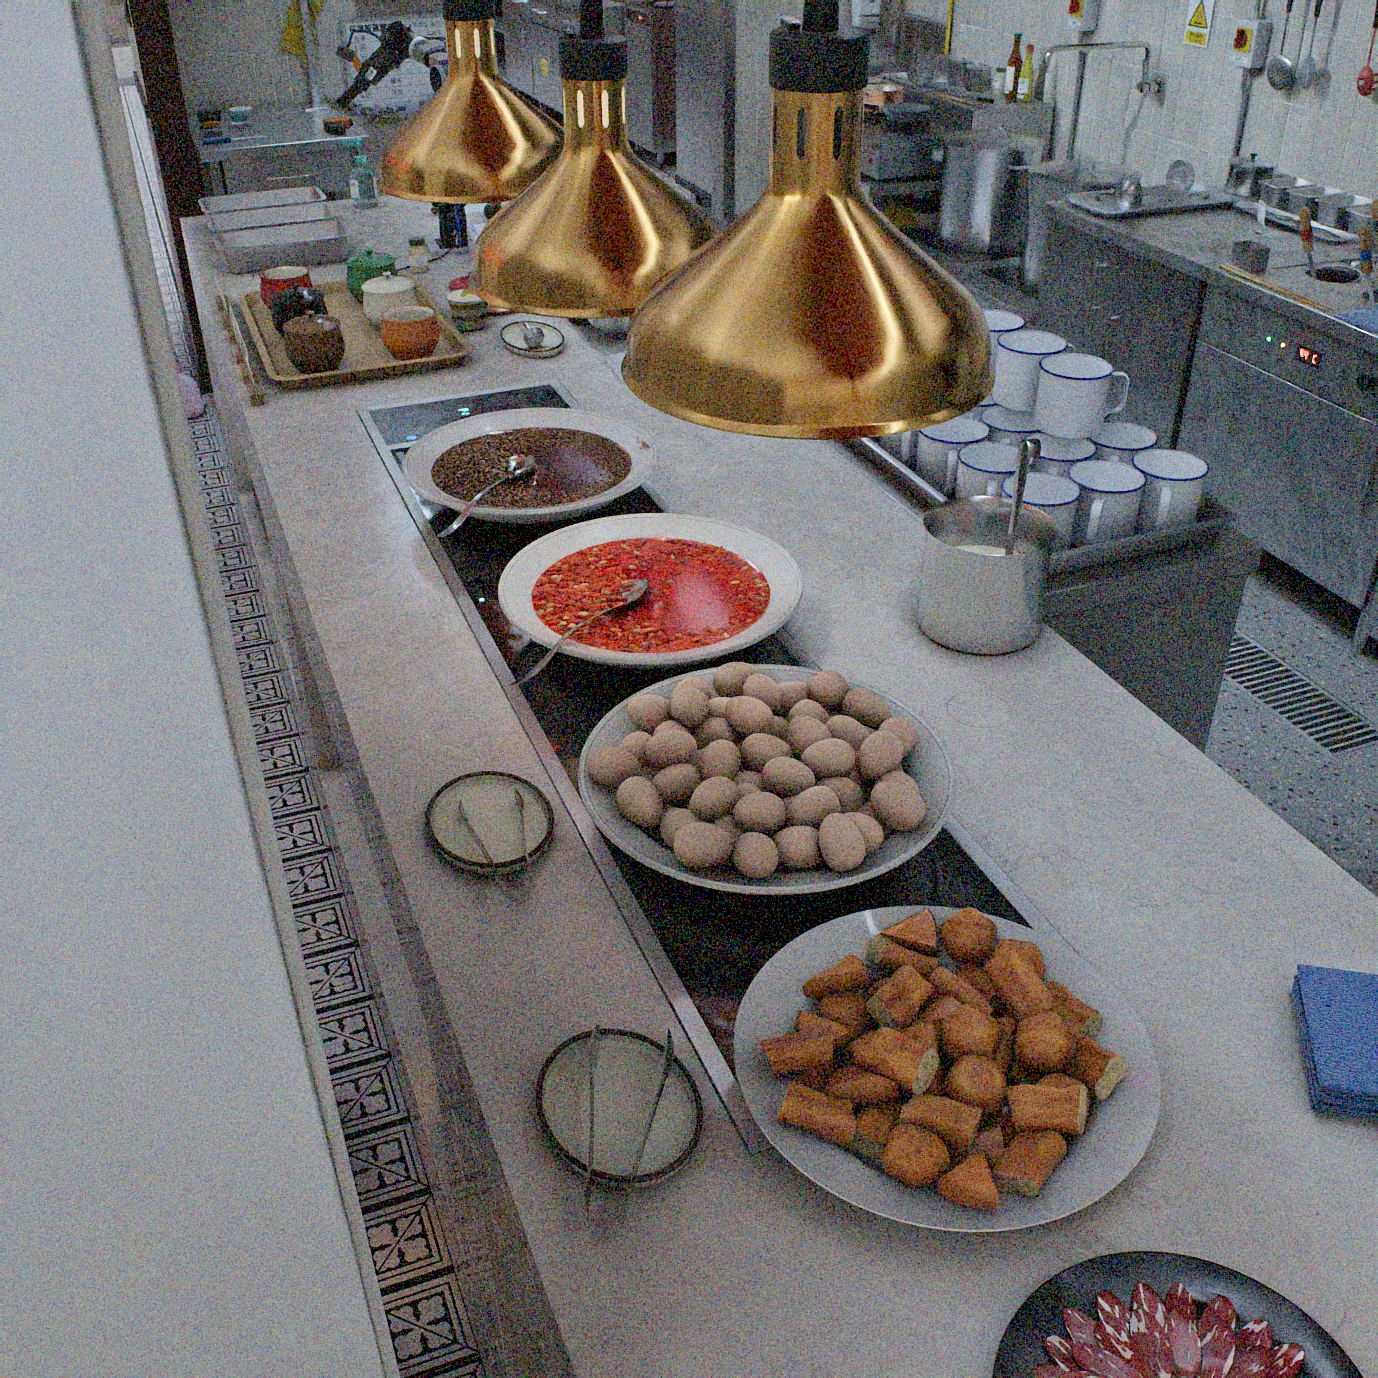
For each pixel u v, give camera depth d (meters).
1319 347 3.316
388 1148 2.225
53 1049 0.430
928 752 1.487
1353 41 3.951
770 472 2.271
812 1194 1.097
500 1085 1.193
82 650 0.366
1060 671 1.751
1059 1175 1.063
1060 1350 0.959
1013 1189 1.044
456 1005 1.273
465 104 1.878
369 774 1.576
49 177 0.305
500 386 2.613
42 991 0.417
